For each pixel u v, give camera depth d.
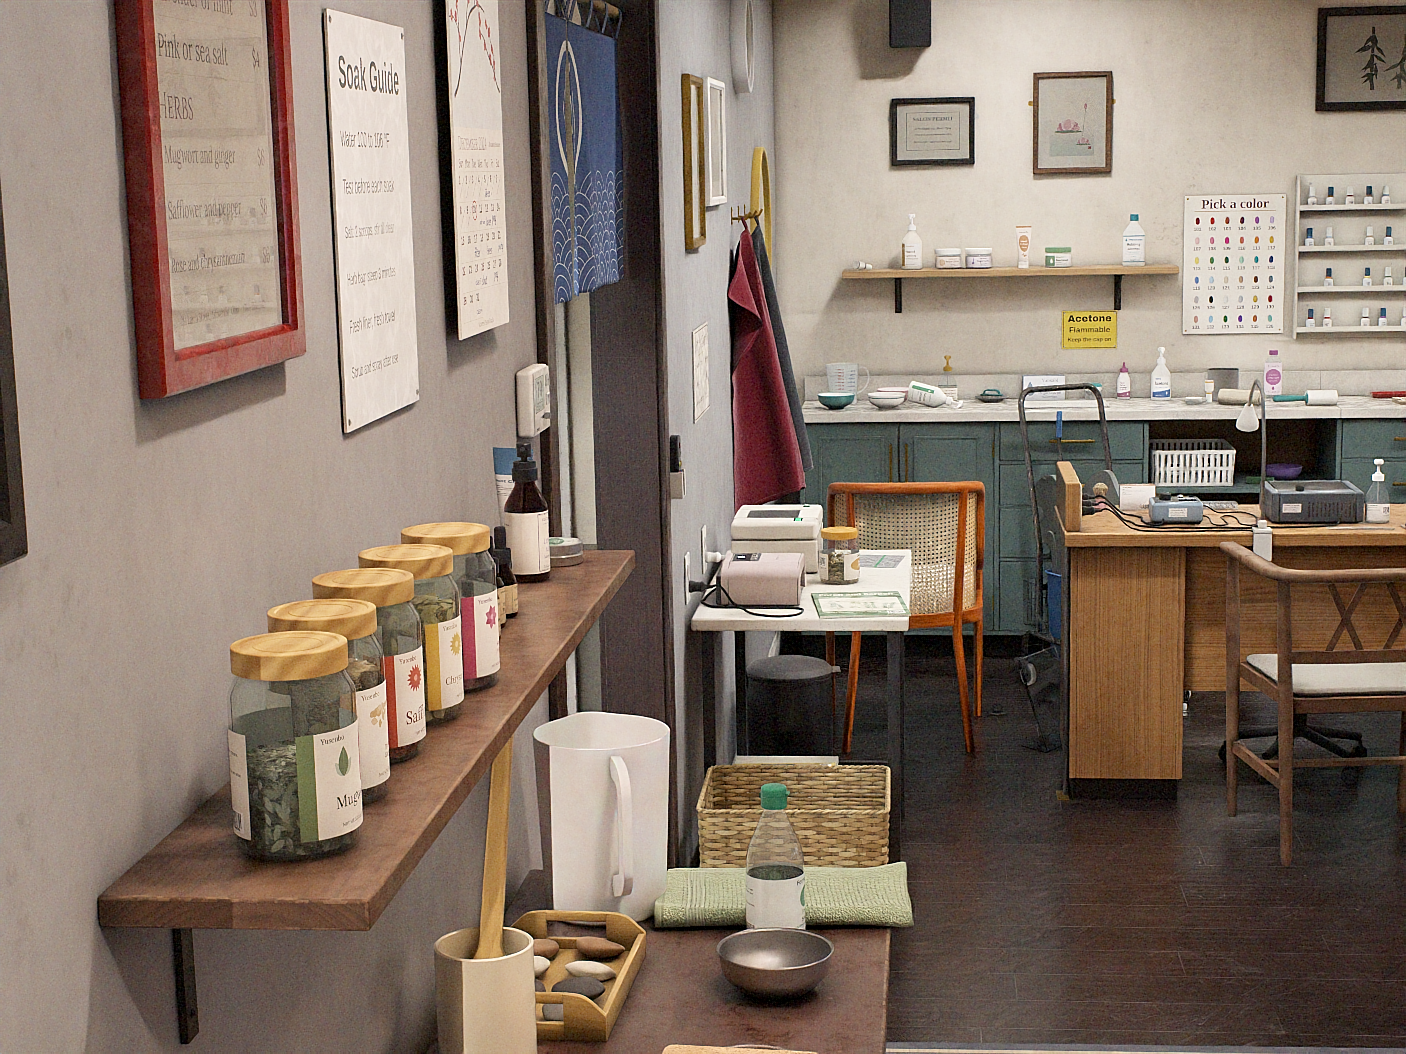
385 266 2.235
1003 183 7.875
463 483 2.630
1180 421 7.932
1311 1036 4.383
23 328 1.355
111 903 1.469
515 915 2.782
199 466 1.680
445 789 1.706
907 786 6.202
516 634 2.272
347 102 2.091
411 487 2.366
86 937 1.453
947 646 7.825
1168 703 5.973
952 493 6.457
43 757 1.383
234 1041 1.760
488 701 1.987
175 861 1.540
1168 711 5.977
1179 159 7.798
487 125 2.673
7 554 1.283
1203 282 7.854
